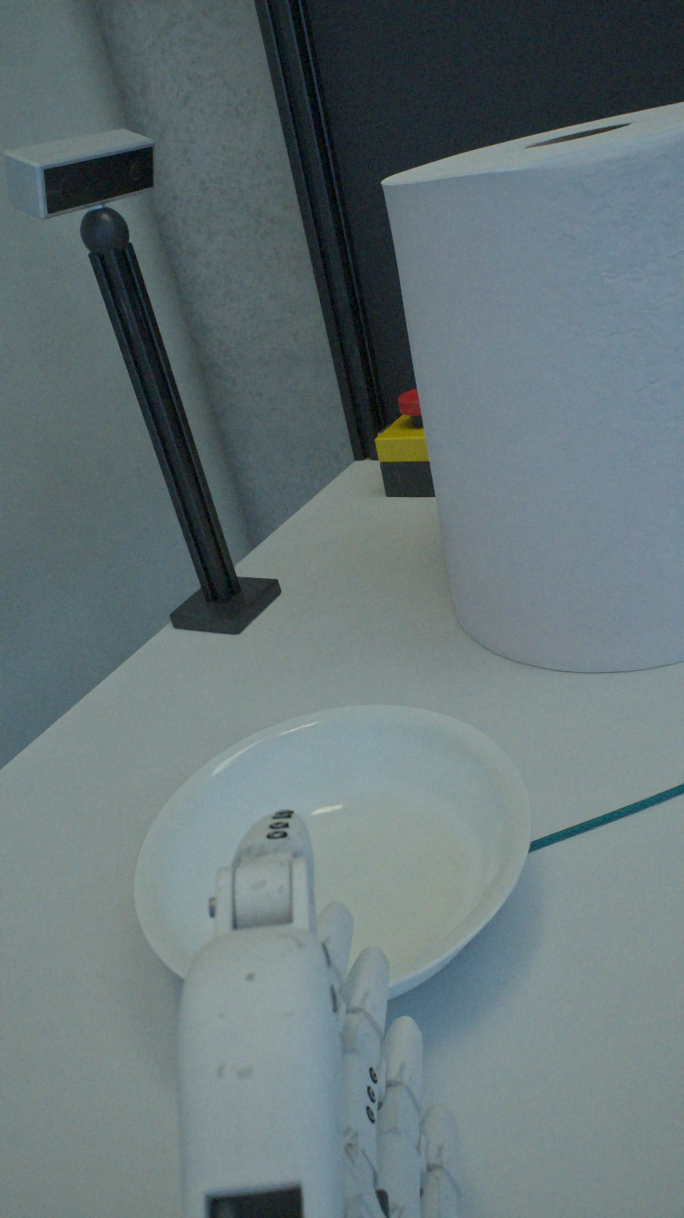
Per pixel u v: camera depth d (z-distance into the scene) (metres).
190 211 0.842
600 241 0.352
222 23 0.732
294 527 0.729
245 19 0.722
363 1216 0.126
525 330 0.380
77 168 0.456
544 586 0.448
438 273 0.396
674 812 0.368
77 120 0.767
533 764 0.413
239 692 0.524
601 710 0.436
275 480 0.978
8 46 0.699
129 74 0.794
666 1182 0.248
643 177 0.339
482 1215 0.251
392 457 0.718
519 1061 0.289
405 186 0.389
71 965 0.366
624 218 0.346
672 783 0.383
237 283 0.862
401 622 0.554
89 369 0.799
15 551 0.740
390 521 0.697
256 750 0.397
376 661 0.521
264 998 0.103
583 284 0.362
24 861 0.431
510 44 0.616
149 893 0.329
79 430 0.793
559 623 0.456
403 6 0.635
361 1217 0.126
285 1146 0.094
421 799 0.386
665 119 0.377
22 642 0.753
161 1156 0.287
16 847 0.442
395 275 0.750
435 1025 0.306
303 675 0.525
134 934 0.374
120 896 0.396
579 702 0.446
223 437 0.978
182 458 0.552
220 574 0.595
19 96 0.712
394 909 0.344
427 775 0.385
